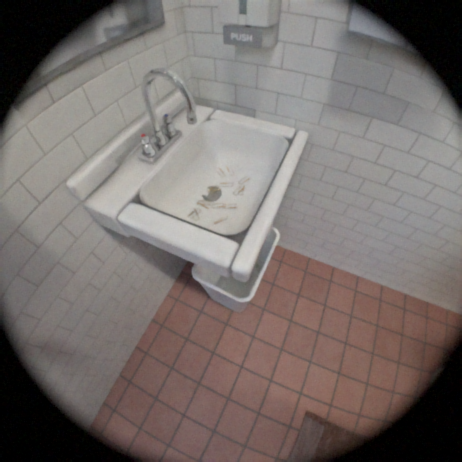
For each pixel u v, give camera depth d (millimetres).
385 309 1157
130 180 546
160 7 484
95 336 743
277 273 1289
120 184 538
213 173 747
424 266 969
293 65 595
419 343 1041
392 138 627
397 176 712
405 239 904
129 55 493
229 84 722
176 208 654
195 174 725
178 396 947
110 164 541
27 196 396
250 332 1111
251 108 760
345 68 543
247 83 695
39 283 479
